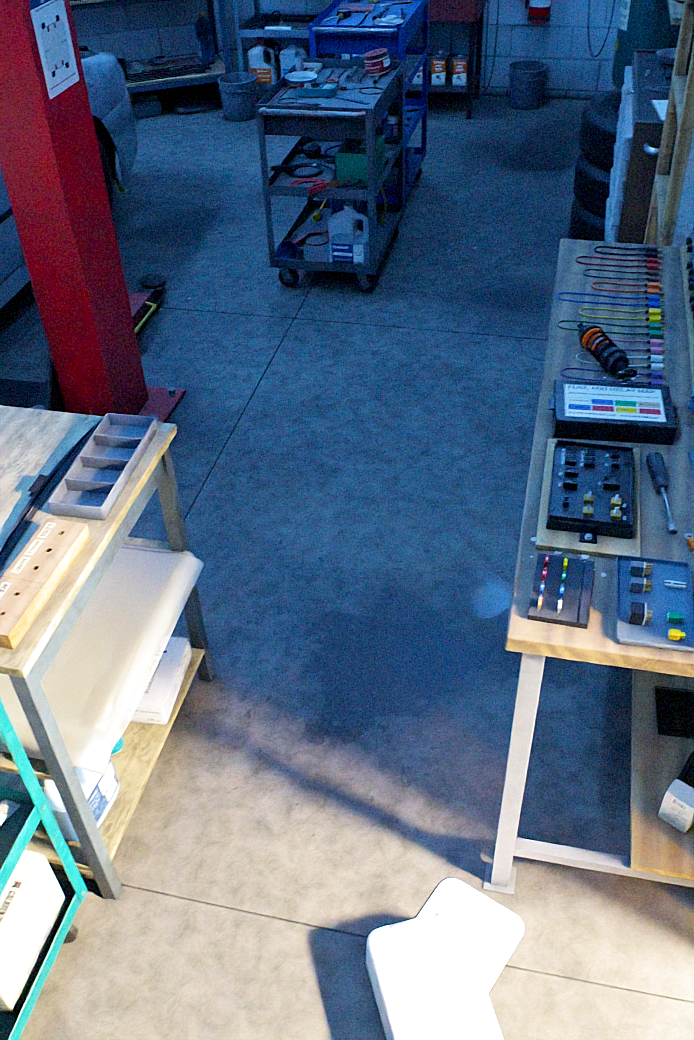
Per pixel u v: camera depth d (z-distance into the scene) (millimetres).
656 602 1646
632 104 3448
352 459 3440
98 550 1841
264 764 2462
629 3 5606
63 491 1957
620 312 2424
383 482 3333
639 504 1831
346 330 4147
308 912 2153
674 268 2601
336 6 4810
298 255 4353
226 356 4018
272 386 3827
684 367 2217
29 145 2852
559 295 2503
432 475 3353
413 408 3673
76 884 2015
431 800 2364
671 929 2089
